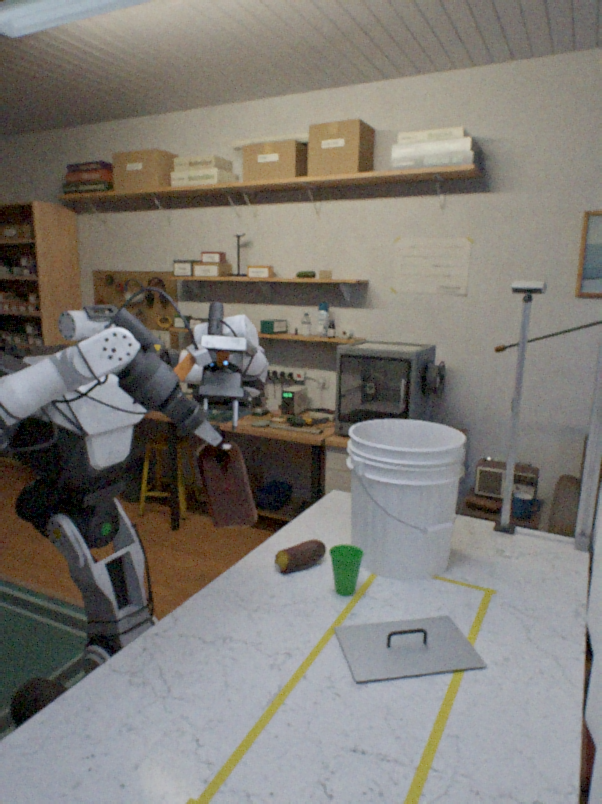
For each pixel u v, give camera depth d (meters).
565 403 2.921
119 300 4.165
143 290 1.026
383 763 0.884
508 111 2.802
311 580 1.421
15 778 0.846
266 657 1.126
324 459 3.636
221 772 0.862
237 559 3.192
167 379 0.993
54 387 0.911
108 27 2.470
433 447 1.599
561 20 2.328
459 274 3.044
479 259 2.987
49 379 0.904
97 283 4.235
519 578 1.450
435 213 3.047
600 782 0.628
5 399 0.872
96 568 1.350
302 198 3.383
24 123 4.030
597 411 1.567
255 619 1.252
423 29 2.429
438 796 0.829
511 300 2.951
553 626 1.248
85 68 2.953
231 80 3.085
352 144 2.951
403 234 3.146
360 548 1.371
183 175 3.474
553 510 2.503
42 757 0.884
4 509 3.822
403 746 0.917
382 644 1.159
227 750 0.902
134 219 3.991
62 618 2.602
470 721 0.972
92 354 0.912
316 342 3.512
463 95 2.881
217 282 3.767
